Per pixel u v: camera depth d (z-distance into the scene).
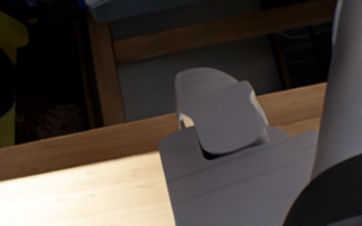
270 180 0.101
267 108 0.309
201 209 0.099
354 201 0.050
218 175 0.106
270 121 0.307
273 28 1.519
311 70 2.390
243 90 0.131
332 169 0.057
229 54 1.640
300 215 0.055
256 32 1.524
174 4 1.477
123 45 1.529
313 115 0.307
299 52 2.197
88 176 0.261
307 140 0.112
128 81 1.640
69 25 1.706
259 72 1.622
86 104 1.591
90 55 1.665
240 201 0.098
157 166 0.260
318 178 0.058
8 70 0.714
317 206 0.053
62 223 0.257
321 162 0.067
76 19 1.652
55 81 1.690
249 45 1.642
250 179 0.103
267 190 0.098
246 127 0.117
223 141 0.115
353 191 0.051
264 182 0.101
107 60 1.515
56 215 0.258
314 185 0.057
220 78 0.146
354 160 0.056
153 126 0.311
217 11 1.672
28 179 0.262
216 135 0.118
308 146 0.110
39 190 0.261
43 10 1.418
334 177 0.055
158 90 1.628
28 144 0.313
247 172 0.105
